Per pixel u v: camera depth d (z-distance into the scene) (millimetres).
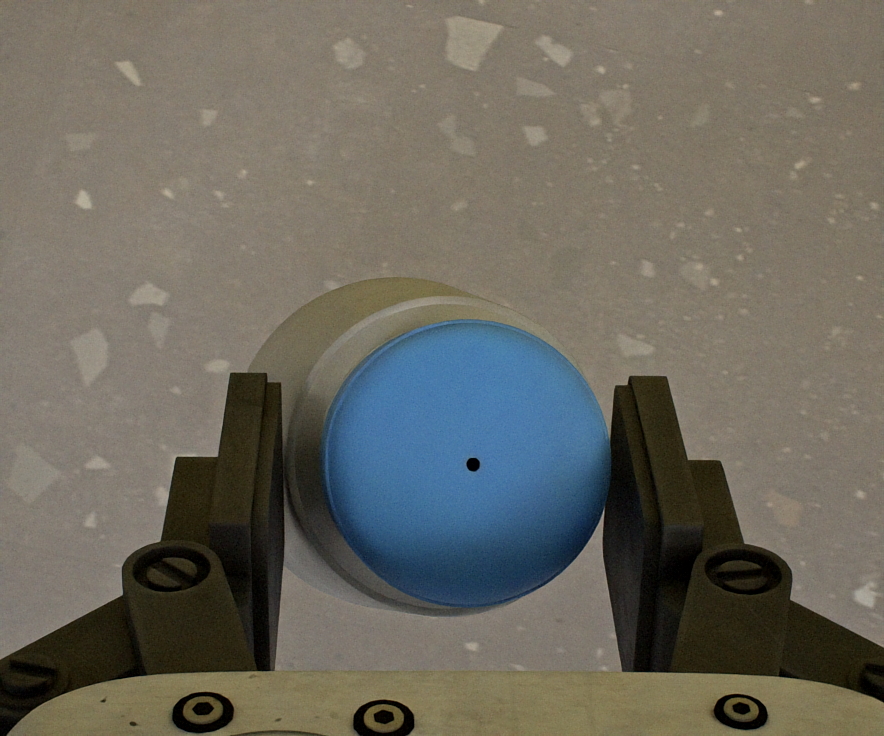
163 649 216
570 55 643
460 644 591
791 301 621
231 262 622
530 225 627
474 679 202
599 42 644
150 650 216
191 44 642
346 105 637
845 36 646
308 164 632
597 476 252
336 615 593
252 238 625
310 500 274
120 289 620
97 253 623
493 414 249
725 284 622
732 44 644
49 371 612
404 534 248
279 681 201
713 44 644
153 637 218
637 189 631
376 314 276
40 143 632
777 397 613
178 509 251
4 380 611
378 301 291
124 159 631
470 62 642
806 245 626
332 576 284
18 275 620
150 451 606
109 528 599
